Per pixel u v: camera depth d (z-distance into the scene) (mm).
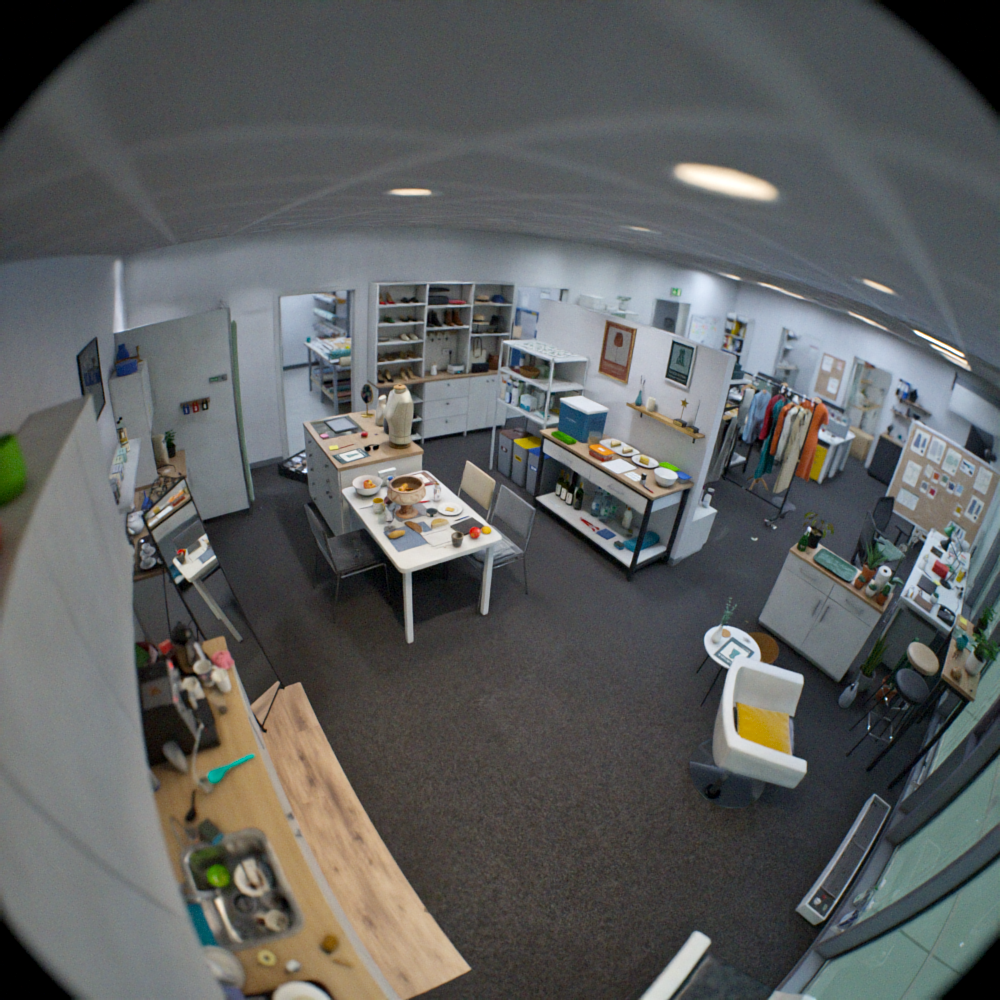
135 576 2460
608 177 828
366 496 3847
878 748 2799
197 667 1901
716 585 4517
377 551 3735
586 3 167
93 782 599
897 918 1108
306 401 7827
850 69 136
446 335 6307
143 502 3080
